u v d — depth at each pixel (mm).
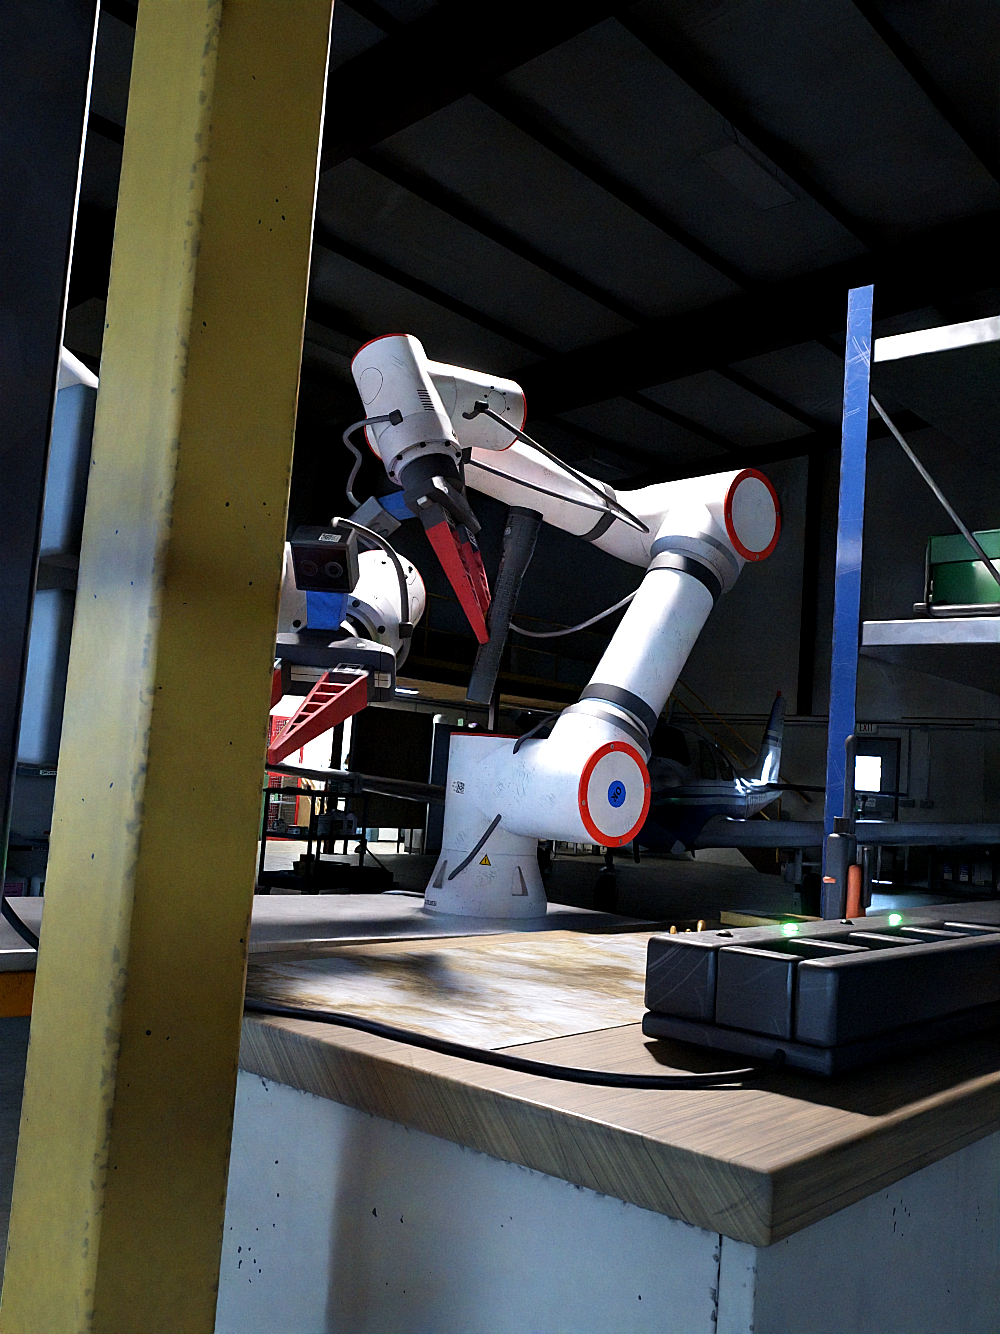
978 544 1554
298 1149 662
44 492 255
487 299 14814
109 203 12653
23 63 252
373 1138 626
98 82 10641
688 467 20917
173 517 529
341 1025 689
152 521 531
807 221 12925
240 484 557
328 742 18751
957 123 10938
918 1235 608
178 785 530
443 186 12329
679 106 10956
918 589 18157
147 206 565
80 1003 523
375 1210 619
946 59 10303
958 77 10538
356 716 15601
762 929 783
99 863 526
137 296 562
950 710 17626
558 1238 543
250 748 560
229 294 553
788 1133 530
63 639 566
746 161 10908
